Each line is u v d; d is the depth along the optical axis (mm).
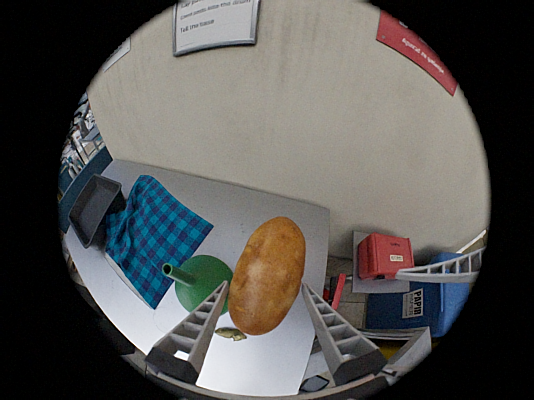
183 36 177
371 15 90
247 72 268
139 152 559
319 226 451
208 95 324
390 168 360
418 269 68
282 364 214
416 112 215
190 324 65
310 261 384
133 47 156
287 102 312
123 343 369
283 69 251
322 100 288
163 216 413
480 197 219
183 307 255
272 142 409
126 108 357
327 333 65
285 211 473
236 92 312
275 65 246
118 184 385
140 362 403
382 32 112
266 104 326
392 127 274
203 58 240
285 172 482
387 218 520
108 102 317
